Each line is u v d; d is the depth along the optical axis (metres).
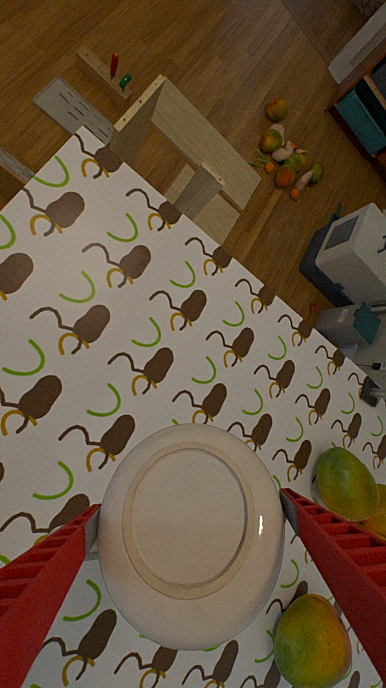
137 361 0.494
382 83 1.910
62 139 1.328
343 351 2.018
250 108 1.857
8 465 0.402
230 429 0.567
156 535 0.113
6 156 1.131
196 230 0.565
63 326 0.446
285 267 1.896
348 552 0.081
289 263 1.915
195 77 1.683
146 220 0.519
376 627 0.066
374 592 0.066
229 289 0.590
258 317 0.618
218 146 1.695
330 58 2.270
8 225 0.423
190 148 1.608
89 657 0.430
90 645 0.432
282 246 1.897
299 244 1.968
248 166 1.787
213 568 0.105
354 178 2.299
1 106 1.227
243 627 0.099
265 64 1.946
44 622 0.080
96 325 0.468
